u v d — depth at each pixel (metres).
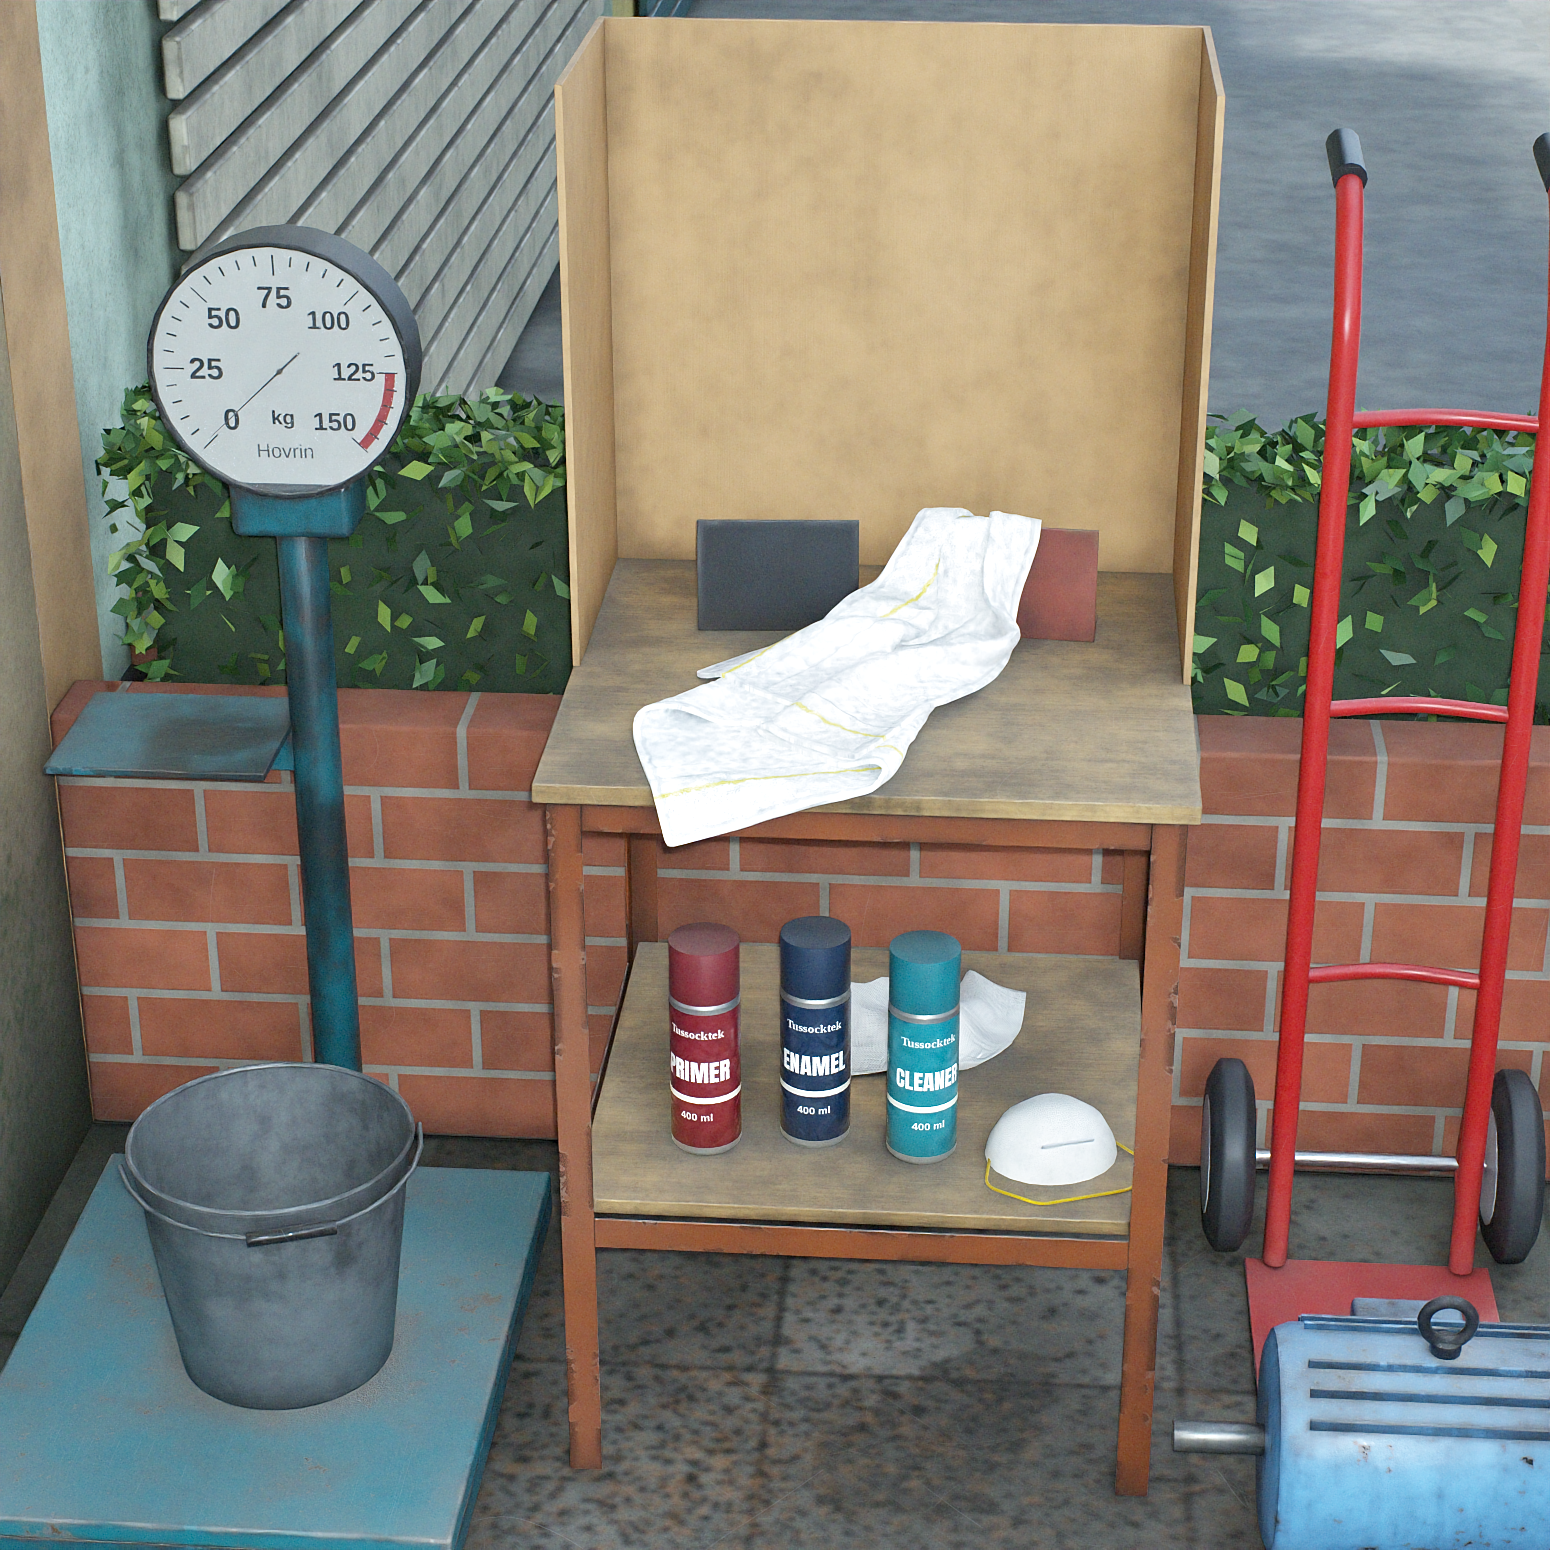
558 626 3.342
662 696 2.778
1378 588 3.249
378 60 4.685
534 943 3.344
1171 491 3.008
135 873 3.347
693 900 3.306
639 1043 3.060
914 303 2.949
